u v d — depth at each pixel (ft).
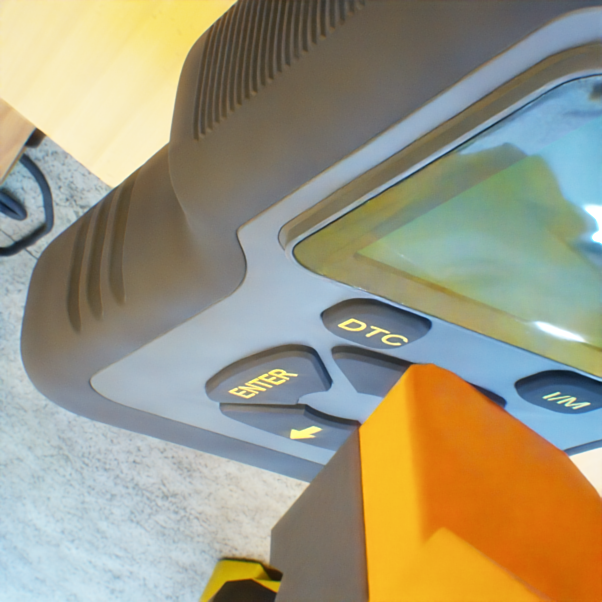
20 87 0.823
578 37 0.314
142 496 7.363
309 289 0.465
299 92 0.369
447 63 0.332
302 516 0.300
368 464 0.285
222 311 0.493
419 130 0.361
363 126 0.363
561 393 0.512
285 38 0.373
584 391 0.507
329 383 0.542
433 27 0.325
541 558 0.274
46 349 0.580
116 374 0.572
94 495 7.630
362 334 0.485
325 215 0.406
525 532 0.277
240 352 0.529
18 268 6.245
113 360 0.557
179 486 7.081
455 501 0.267
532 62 0.325
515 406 0.544
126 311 0.518
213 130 0.408
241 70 0.396
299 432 0.597
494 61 0.327
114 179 0.846
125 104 0.789
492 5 0.311
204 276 0.472
